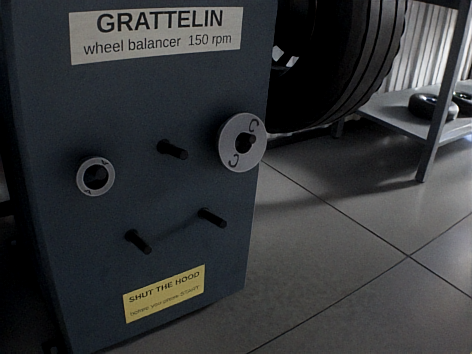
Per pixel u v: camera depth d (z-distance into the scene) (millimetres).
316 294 1116
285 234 1358
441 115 1590
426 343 965
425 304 1092
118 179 696
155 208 772
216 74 722
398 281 1177
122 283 804
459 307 1081
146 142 698
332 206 1535
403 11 776
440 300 1107
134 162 701
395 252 1303
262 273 1181
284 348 944
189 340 947
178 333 963
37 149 587
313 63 814
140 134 684
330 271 1206
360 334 992
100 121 630
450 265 1252
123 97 636
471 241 1377
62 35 538
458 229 1443
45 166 606
